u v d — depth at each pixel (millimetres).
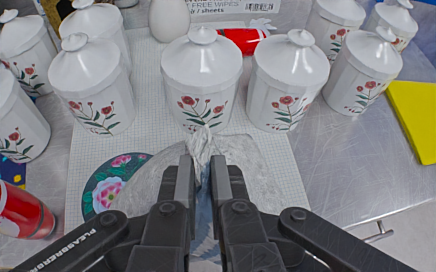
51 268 54
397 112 395
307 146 349
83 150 321
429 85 434
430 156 345
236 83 284
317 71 271
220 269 1034
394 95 407
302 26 503
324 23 374
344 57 321
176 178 108
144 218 83
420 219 1187
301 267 81
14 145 265
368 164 339
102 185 265
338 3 353
